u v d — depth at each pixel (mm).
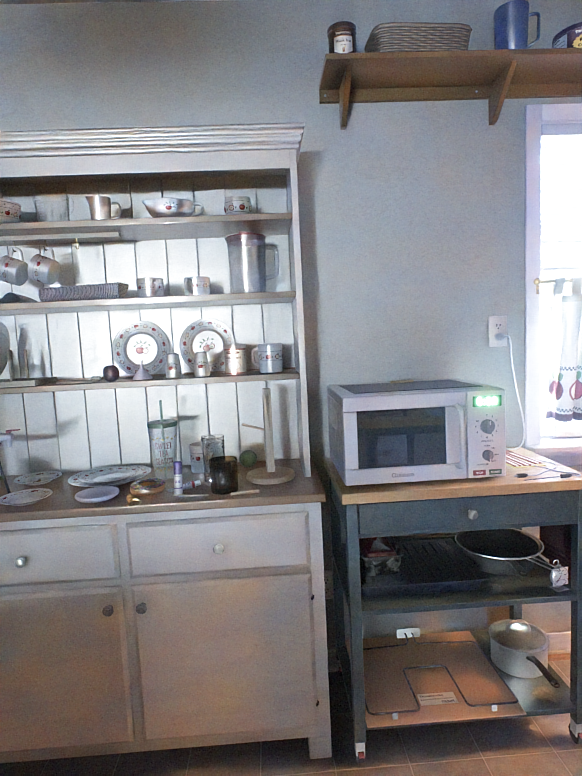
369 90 1761
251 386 1849
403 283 1853
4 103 1725
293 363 1848
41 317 1787
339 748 1602
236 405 1853
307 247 1823
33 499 1511
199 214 1654
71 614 1461
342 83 1685
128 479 1685
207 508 1440
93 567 1450
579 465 1957
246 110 1766
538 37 1637
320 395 1879
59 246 1766
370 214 1823
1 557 1434
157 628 1478
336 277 1839
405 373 1887
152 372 1794
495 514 1469
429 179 1821
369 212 1822
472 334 1885
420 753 1568
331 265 1834
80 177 1707
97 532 1441
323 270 1834
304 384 1600
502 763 1518
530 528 1972
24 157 1491
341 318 1855
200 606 1478
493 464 1479
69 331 1797
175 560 1461
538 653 1679
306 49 1756
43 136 1467
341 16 1752
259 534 1465
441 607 1494
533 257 1855
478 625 2001
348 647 1895
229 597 1480
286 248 1806
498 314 1882
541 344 1987
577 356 1795
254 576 1493
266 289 1817
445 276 1859
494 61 1624
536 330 1882
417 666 1748
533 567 1697
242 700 1513
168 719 1508
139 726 1526
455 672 1728
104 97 1739
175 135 1486
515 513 1472
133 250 1780
